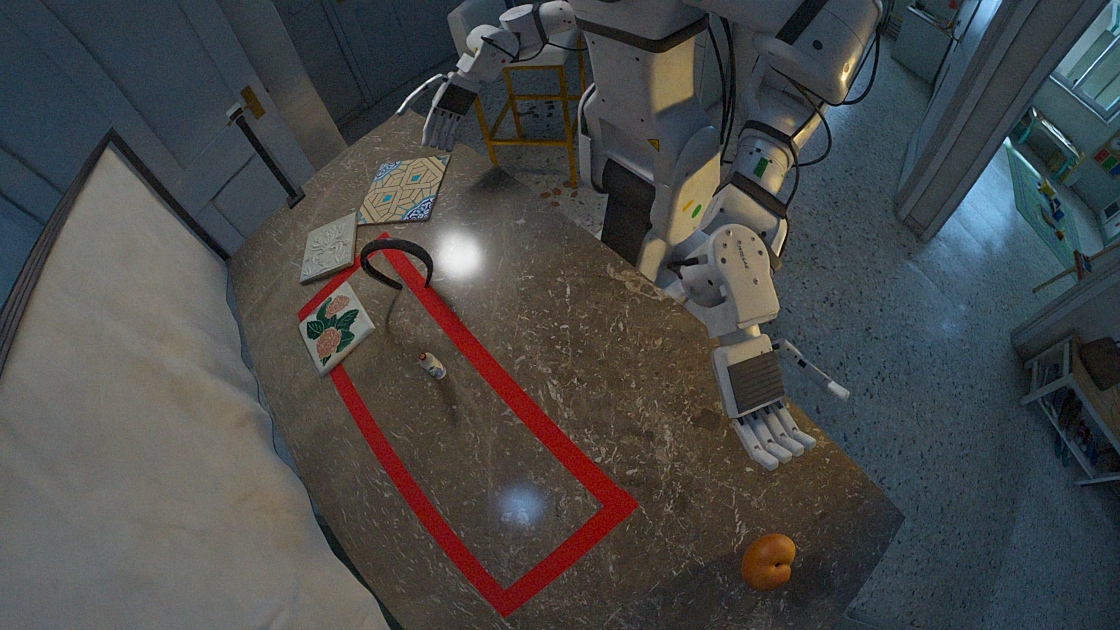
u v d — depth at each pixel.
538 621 0.487
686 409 0.612
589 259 0.742
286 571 0.379
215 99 0.778
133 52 0.407
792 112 0.477
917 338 1.375
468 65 0.663
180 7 0.444
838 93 0.269
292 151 1.187
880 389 1.311
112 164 0.364
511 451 0.607
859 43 0.226
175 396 0.388
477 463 0.602
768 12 0.245
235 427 0.527
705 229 0.489
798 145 0.496
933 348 1.342
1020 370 1.175
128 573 0.132
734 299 0.414
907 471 1.142
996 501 0.937
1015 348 1.233
